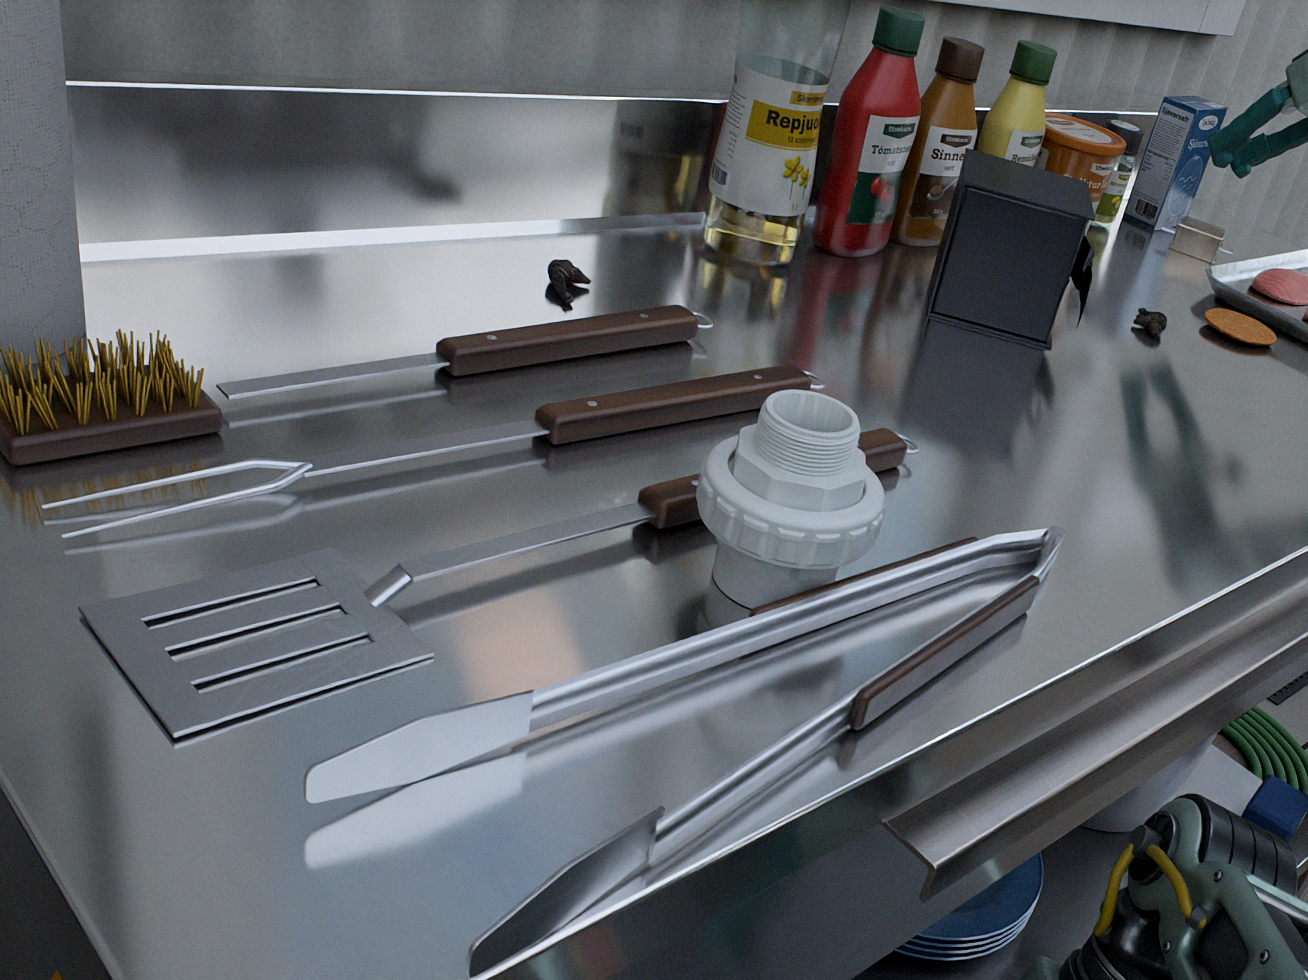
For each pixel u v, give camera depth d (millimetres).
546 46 947
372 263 825
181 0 763
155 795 433
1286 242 1539
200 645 497
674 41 1014
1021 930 1387
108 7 728
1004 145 1151
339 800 451
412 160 848
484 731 479
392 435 660
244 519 570
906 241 1142
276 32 795
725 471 592
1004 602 639
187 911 399
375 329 751
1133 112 1444
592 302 864
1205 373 1068
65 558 519
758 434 588
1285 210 2022
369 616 533
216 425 614
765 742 536
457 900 429
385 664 512
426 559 558
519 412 714
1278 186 1948
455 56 898
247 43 790
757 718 548
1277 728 2227
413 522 601
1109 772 705
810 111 947
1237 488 886
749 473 585
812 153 971
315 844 433
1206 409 998
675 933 483
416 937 413
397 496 616
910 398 869
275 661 501
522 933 410
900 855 640
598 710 526
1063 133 1219
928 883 596
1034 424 887
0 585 496
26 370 623
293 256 804
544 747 500
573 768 494
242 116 756
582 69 963
